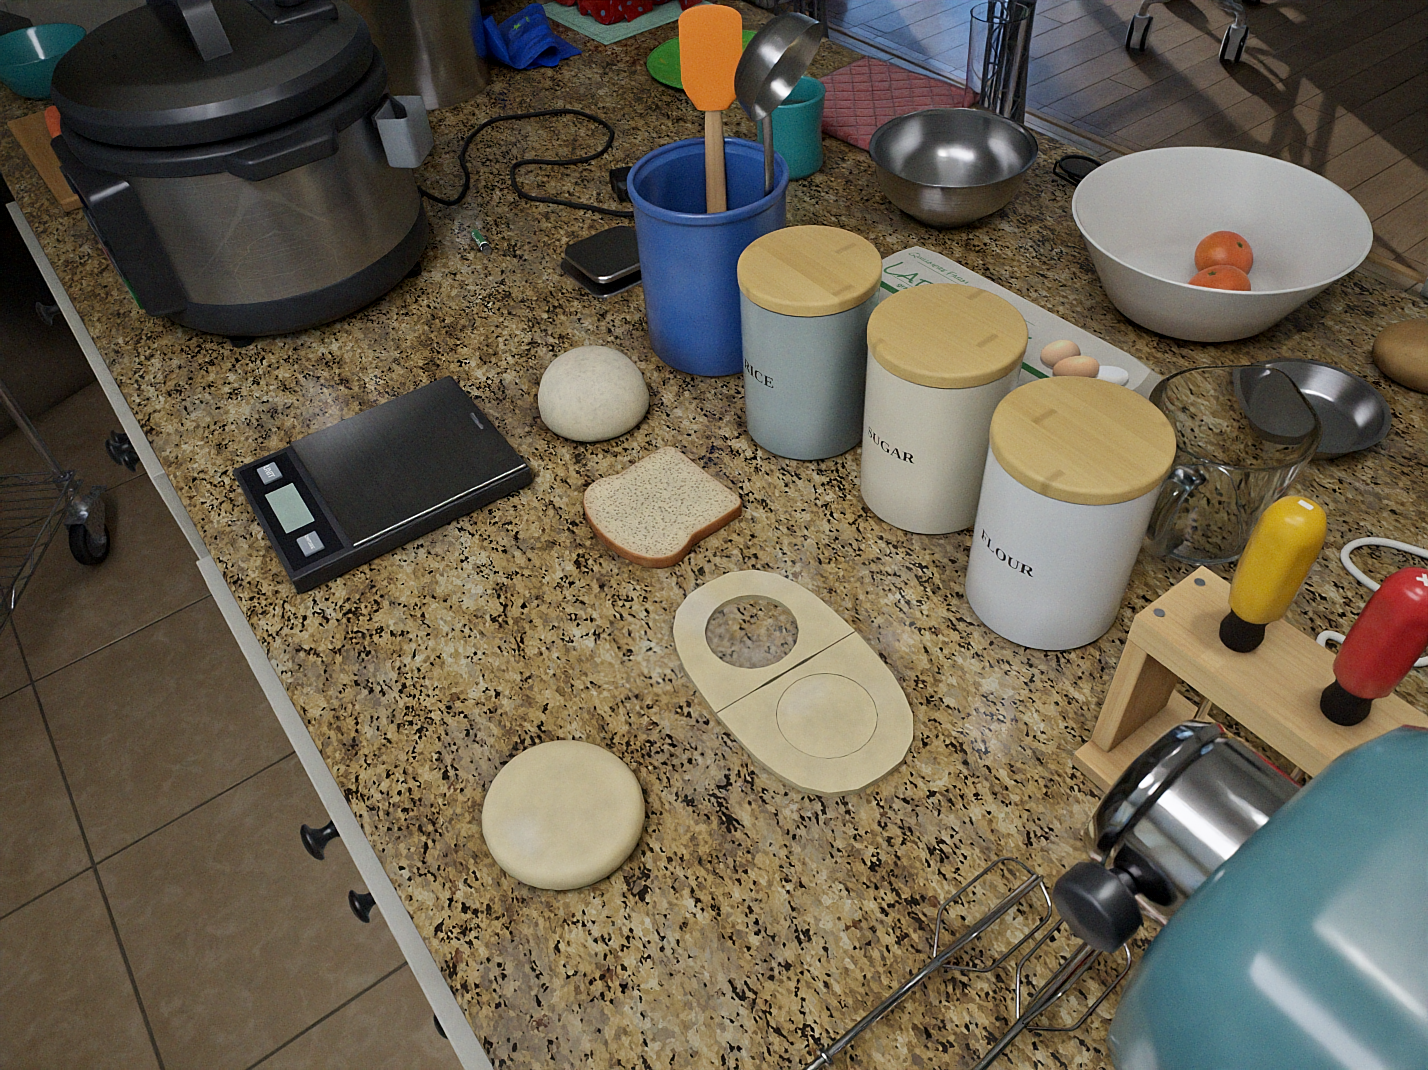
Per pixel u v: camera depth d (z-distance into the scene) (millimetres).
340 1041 1484
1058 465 653
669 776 705
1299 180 1006
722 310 939
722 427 946
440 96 1424
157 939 1603
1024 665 749
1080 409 687
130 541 2205
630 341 1043
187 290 1029
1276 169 1020
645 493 874
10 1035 1518
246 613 828
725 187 984
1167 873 308
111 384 1144
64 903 1653
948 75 3484
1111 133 3155
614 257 1114
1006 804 676
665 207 989
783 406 867
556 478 913
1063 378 711
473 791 706
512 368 1025
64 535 2229
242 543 881
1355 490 846
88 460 2395
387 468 898
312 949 1578
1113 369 859
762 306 807
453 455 905
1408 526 816
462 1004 610
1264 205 1030
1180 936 274
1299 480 857
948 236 1140
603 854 644
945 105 1327
